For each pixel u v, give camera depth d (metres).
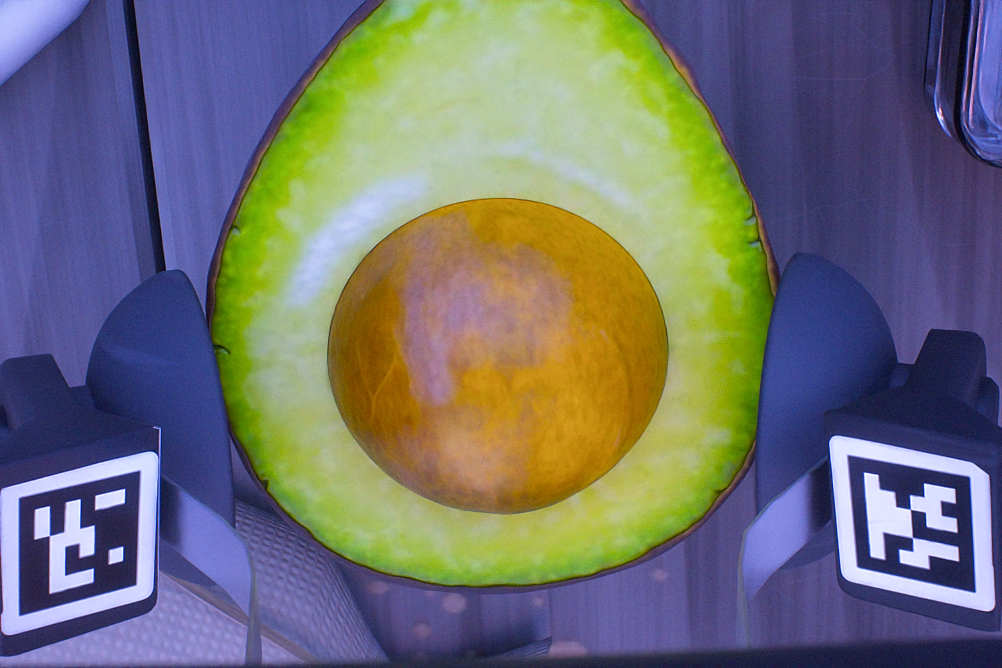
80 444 0.172
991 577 0.173
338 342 0.211
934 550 0.176
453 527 0.226
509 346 0.198
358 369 0.206
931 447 0.171
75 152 0.242
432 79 0.204
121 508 0.178
